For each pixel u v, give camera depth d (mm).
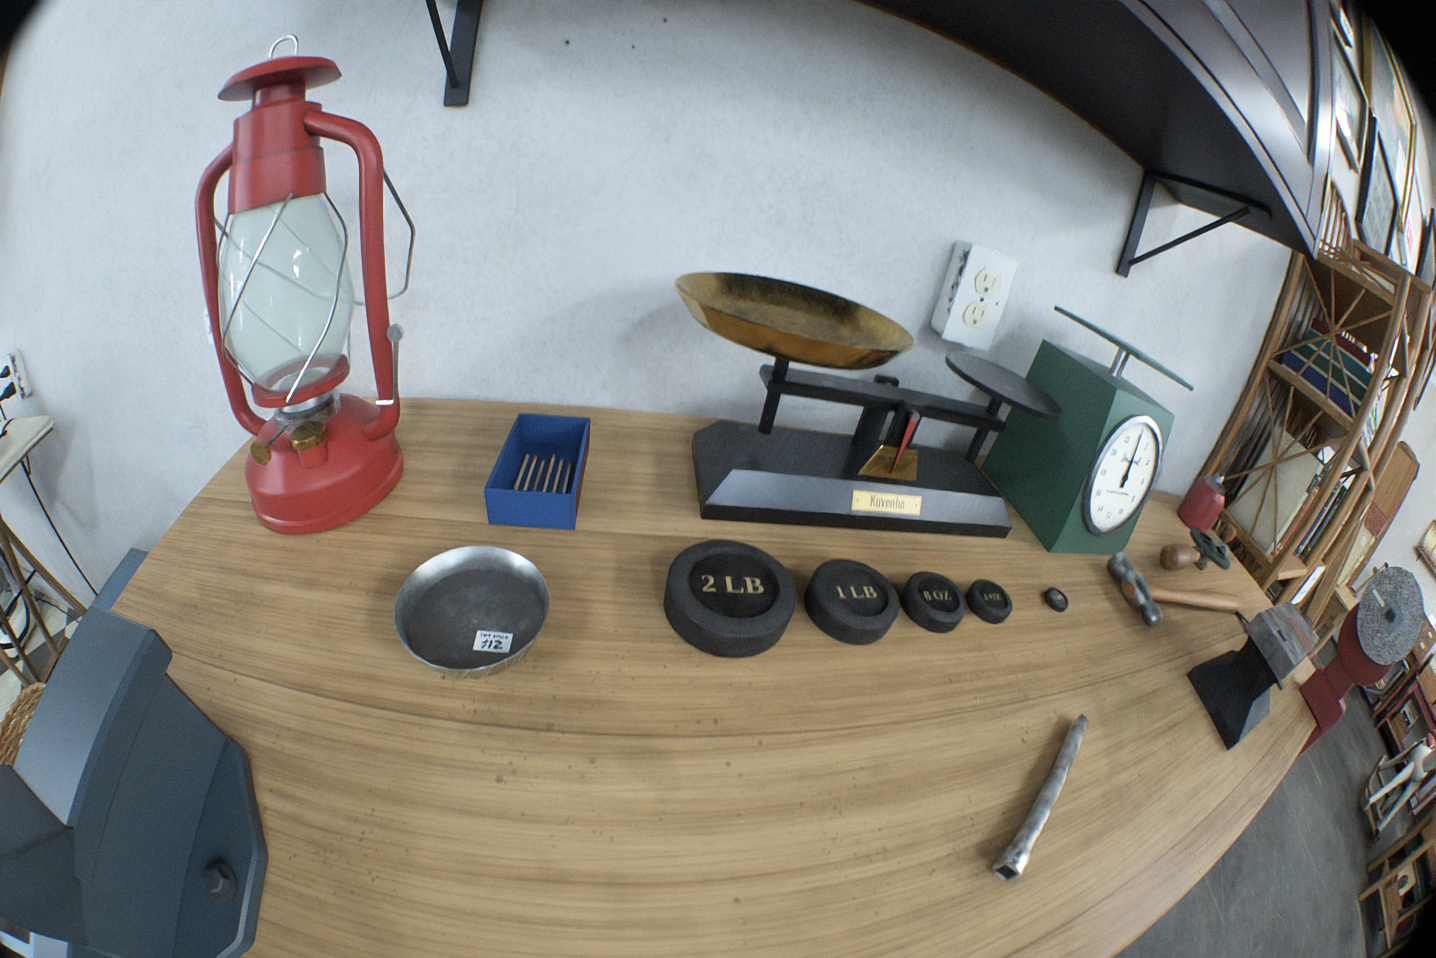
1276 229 195
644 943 152
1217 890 549
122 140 161
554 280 433
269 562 265
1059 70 233
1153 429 364
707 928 161
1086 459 385
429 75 280
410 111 299
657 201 395
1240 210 219
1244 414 552
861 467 413
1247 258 377
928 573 350
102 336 313
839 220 414
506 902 155
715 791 217
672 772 222
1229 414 587
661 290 451
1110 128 288
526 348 475
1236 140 134
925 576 347
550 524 347
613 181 378
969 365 390
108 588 404
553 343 475
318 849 143
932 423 573
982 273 413
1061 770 220
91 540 534
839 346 265
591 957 142
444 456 398
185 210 274
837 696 272
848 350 269
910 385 537
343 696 211
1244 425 607
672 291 453
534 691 245
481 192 367
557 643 273
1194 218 360
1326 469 386
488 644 260
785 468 390
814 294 403
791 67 314
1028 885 173
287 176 177
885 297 467
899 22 275
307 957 99
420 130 314
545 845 181
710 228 415
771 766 232
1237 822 167
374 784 180
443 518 338
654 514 382
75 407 353
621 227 407
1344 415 292
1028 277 448
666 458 448
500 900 155
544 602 281
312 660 221
